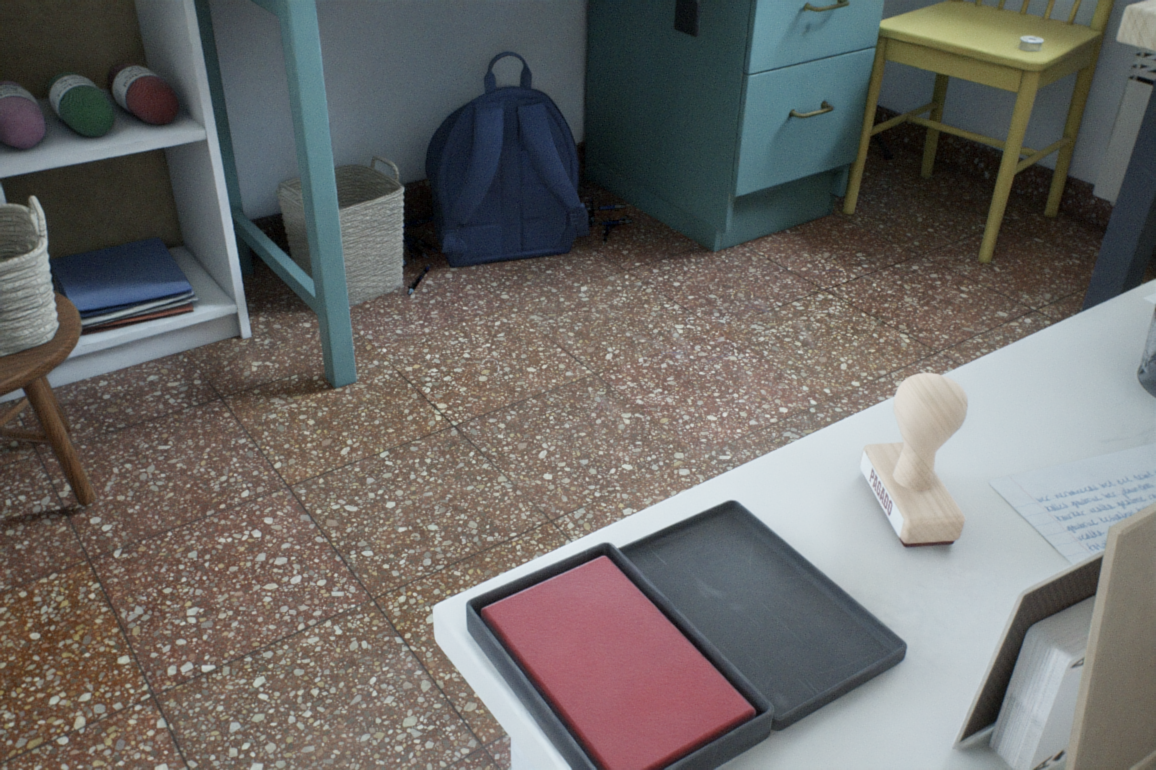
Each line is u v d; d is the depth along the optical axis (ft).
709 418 6.375
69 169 6.892
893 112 9.998
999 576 1.595
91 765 4.315
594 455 6.053
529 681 1.375
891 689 1.414
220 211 6.527
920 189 9.263
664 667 1.376
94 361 6.577
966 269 8.035
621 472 5.930
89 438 6.097
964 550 1.641
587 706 1.323
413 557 5.335
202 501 5.660
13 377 4.915
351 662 4.771
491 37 8.276
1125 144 7.757
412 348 6.962
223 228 6.588
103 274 6.828
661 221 8.621
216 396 6.466
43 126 5.885
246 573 5.222
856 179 8.652
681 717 1.312
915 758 1.326
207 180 6.549
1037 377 2.049
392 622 4.972
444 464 5.959
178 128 6.254
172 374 6.654
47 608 5.013
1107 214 8.597
